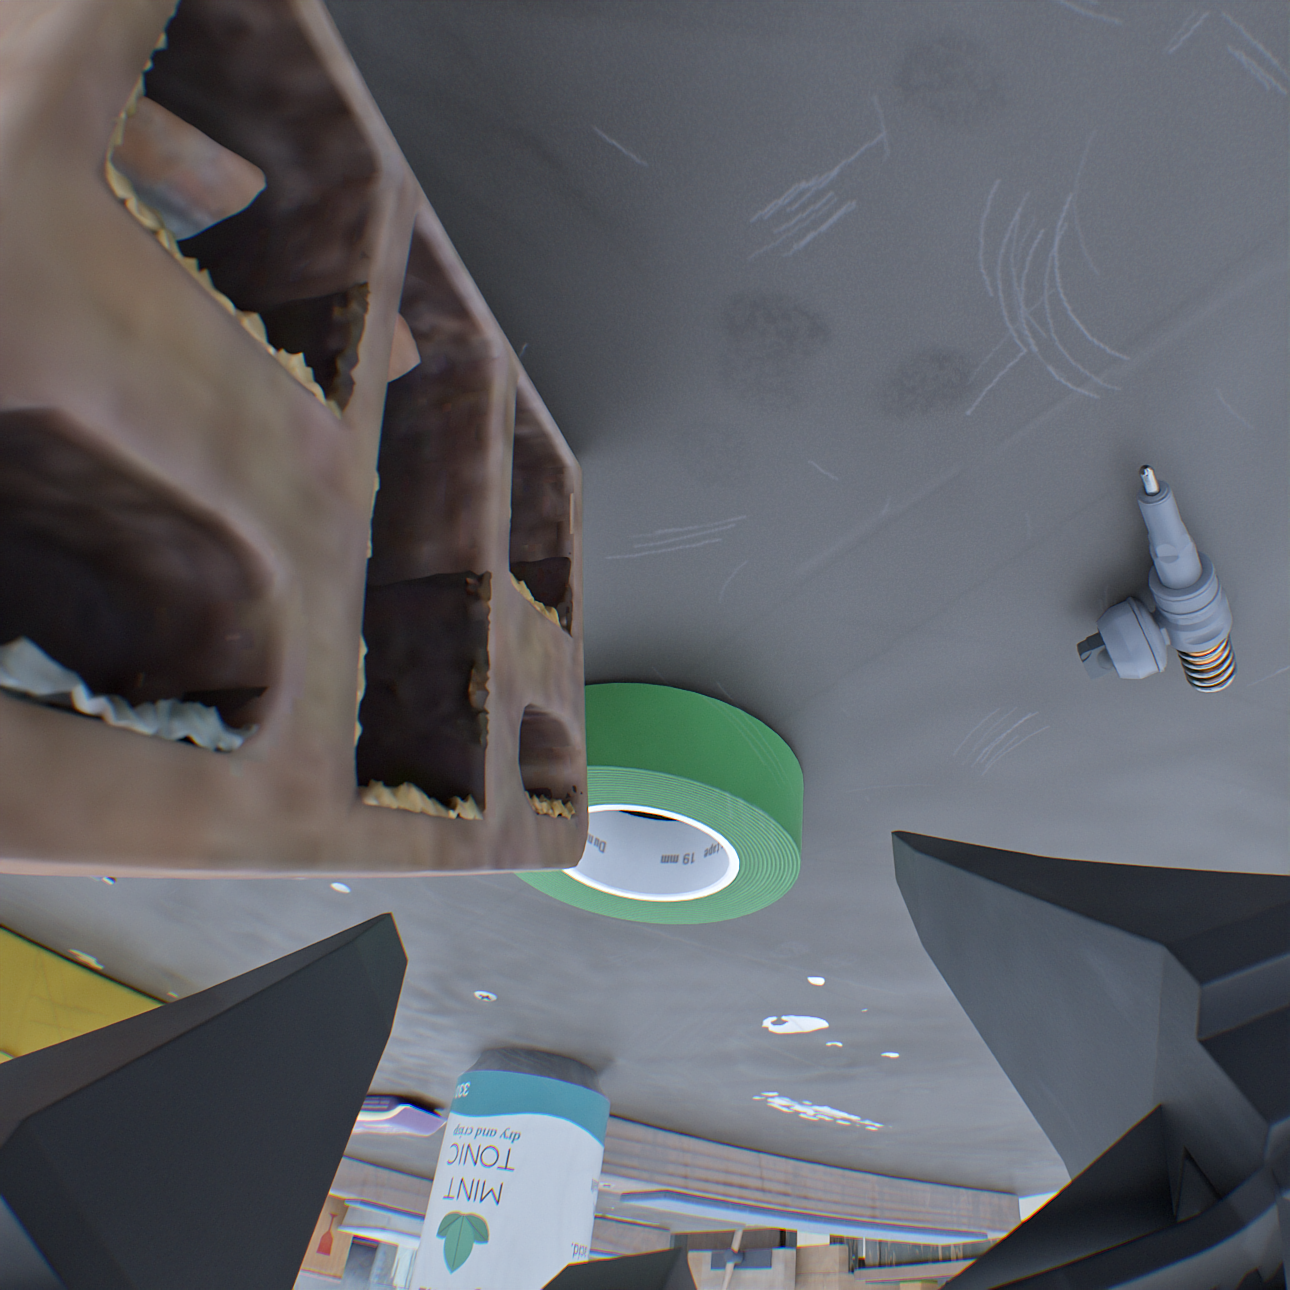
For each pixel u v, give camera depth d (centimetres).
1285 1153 5.3
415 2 8.0
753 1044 28.8
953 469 12.1
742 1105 35.2
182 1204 6.4
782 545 13.0
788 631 14.2
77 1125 5.5
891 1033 27.8
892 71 8.6
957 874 10.9
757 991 25.1
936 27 8.3
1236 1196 5.3
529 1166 26.7
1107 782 17.2
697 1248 241.7
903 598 13.7
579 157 9.2
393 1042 31.7
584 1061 31.3
